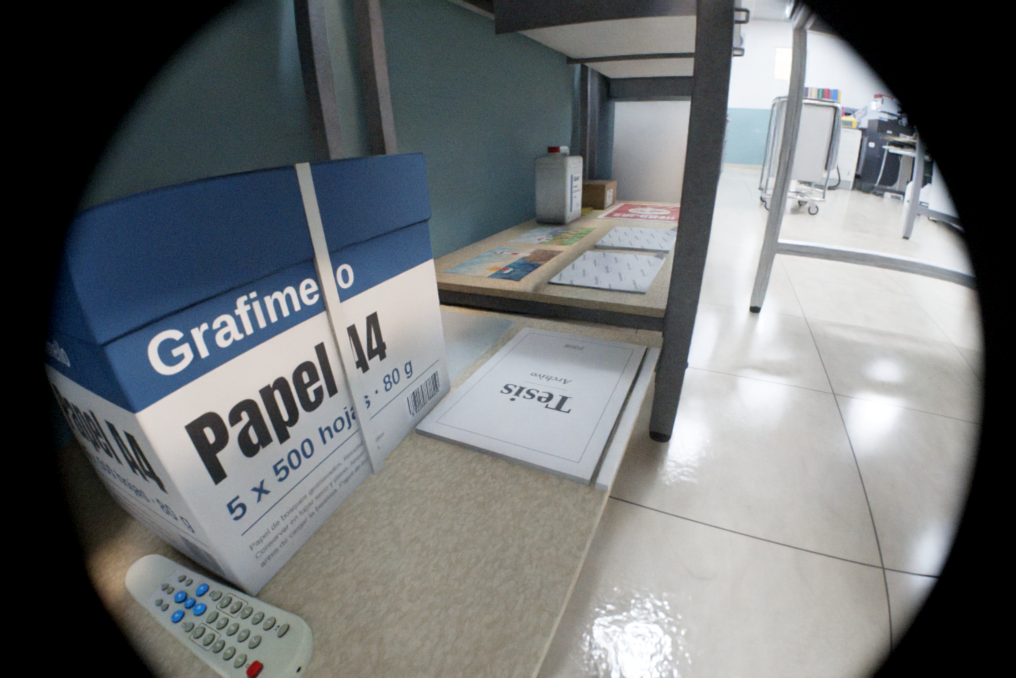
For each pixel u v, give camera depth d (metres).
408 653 0.249
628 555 0.506
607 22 0.809
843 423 0.709
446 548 0.320
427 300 0.440
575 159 1.451
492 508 0.355
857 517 0.524
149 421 0.200
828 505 0.549
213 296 0.225
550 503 0.357
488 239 1.329
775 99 2.771
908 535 0.483
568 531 0.331
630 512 0.567
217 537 0.247
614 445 0.409
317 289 0.300
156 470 0.222
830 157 2.583
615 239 1.219
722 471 0.626
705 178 0.482
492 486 0.378
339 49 0.745
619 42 0.989
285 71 0.659
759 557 0.488
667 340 0.603
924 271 0.920
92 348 0.180
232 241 0.227
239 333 0.246
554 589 0.287
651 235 1.258
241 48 0.573
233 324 0.241
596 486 0.369
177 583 0.263
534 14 0.805
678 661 0.389
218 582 0.290
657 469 0.638
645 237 1.234
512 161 1.488
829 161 2.599
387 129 0.824
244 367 0.253
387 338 0.387
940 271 0.897
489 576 0.298
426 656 0.247
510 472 0.393
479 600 0.281
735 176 5.979
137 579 0.262
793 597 0.436
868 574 0.445
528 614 0.271
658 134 1.990
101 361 0.181
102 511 0.346
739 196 3.694
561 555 0.311
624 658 0.397
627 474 0.631
